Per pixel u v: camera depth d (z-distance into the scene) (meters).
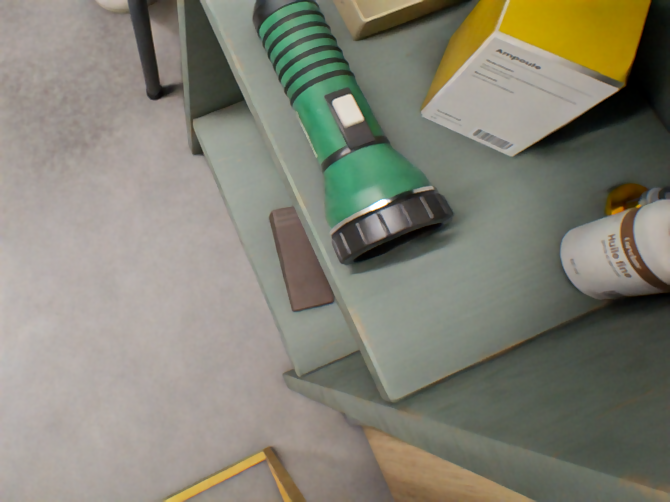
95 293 0.869
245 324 0.856
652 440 0.169
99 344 0.845
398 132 0.406
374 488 0.788
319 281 0.706
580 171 0.398
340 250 0.343
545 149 0.403
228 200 0.754
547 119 0.345
